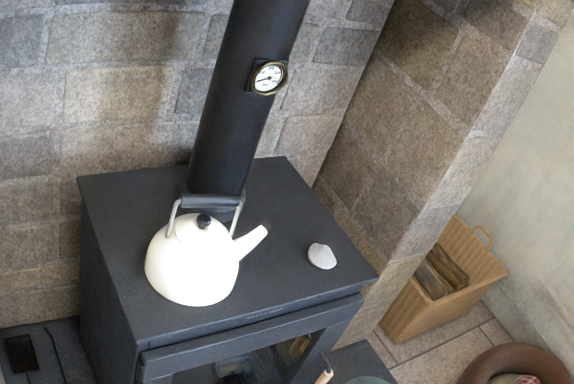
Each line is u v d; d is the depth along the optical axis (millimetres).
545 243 1981
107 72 1021
